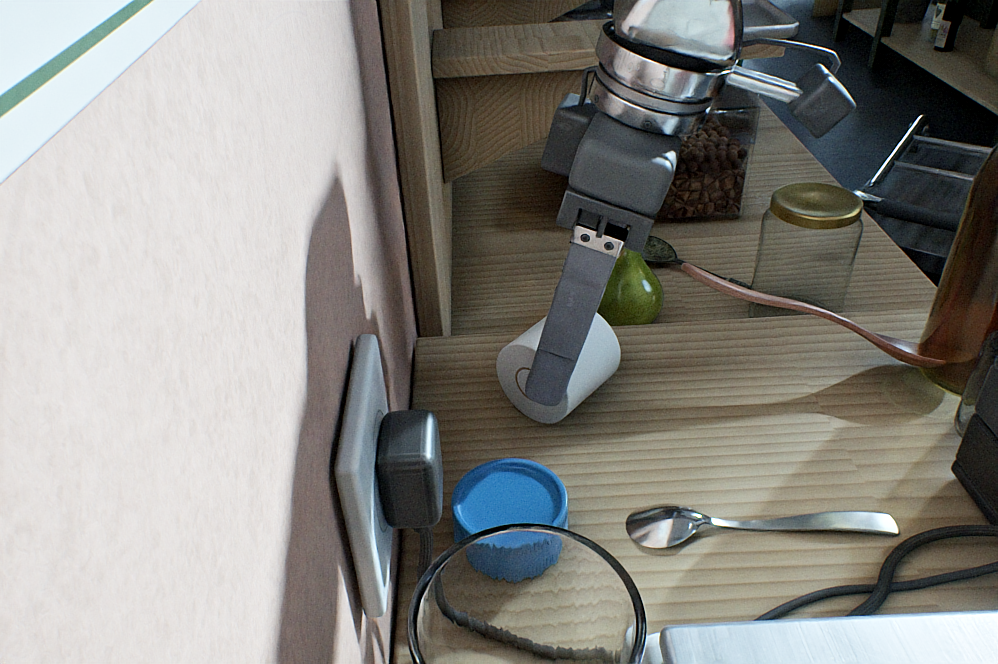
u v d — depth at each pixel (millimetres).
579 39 740
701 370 574
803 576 427
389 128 547
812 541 446
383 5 515
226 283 184
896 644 300
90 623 116
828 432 516
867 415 527
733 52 379
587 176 391
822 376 562
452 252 937
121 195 133
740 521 457
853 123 3294
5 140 93
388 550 343
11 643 98
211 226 176
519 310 830
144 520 135
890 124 3264
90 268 121
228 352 182
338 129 345
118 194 132
